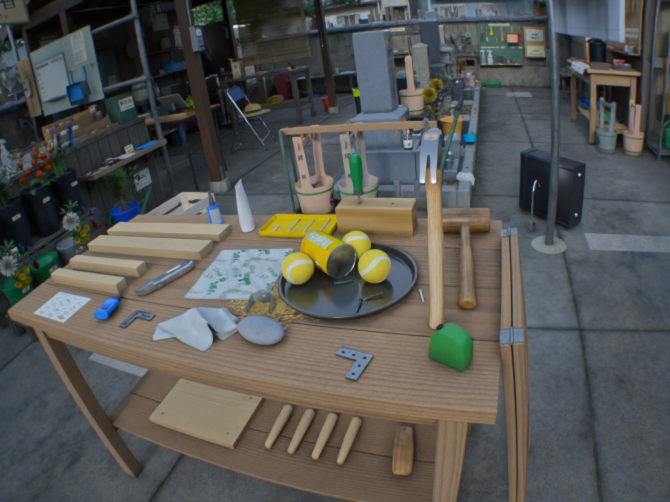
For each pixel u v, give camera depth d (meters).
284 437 1.151
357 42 2.914
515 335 0.633
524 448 0.716
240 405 1.258
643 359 1.430
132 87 5.608
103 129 3.161
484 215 0.981
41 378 1.838
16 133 4.135
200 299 0.920
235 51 6.734
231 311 0.865
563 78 6.061
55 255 2.401
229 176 4.411
